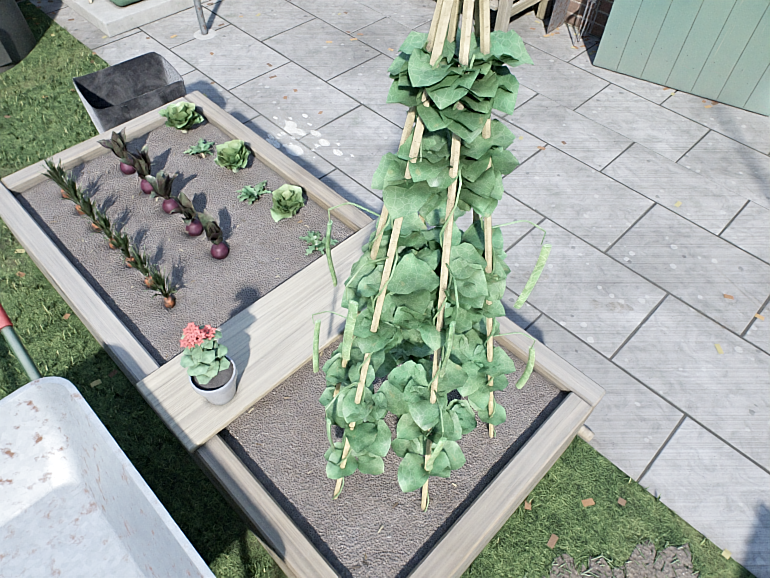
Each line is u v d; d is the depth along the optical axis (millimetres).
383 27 3570
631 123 2988
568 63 3353
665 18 2965
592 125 2970
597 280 2310
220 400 1415
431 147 752
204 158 2148
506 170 793
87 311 1649
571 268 2347
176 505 1717
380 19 3639
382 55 3364
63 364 2013
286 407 1513
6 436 1288
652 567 1636
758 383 2025
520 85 3193
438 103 636
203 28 3422
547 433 1442
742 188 2683
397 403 1099
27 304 2173
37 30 3443
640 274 2336
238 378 1495
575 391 1522
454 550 1264
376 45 3432
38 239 1821
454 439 1136
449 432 1125
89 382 1971
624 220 2530
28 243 1810
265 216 1957
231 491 1335
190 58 3296
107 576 1266
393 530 1323
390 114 2993
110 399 1932
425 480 1220
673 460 1839
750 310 2231
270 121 2936
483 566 1629
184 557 1094
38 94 3039
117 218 1938
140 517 1194
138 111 2321
